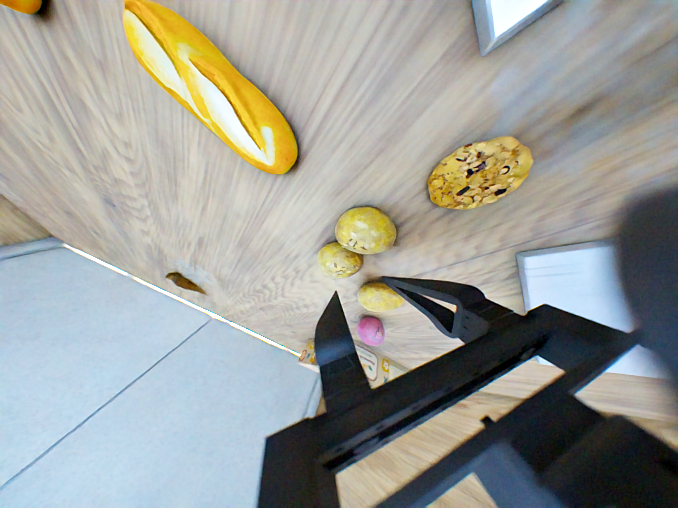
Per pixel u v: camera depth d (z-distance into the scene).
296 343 0.853
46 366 0.558
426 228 0.184
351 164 0.159
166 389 0.671
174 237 0.388
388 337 0.437
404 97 0.117
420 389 0.052
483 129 0.117
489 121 0.114
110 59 0.156
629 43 0.082
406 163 0.145
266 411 0.800
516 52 0.092
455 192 0.138
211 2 0.112
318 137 0.151
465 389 0.064
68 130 0.240
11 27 0.162
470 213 0.159
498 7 0.078
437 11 0.091
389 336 0.430
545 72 0.094
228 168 0.205
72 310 0.665
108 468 0.509
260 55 0.124
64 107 0.212
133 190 0.300
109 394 0.591
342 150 0.153
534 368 0.330
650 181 0.111
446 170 0.130
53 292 0.667
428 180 0.145
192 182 0.241
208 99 0.115
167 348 0.748
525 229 0.155
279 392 0.878
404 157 0.143
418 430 0.558
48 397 0.527
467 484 0.416
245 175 0.205
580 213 0.134
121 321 0.721
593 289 0.163
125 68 0.158
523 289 0.198
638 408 0.321
